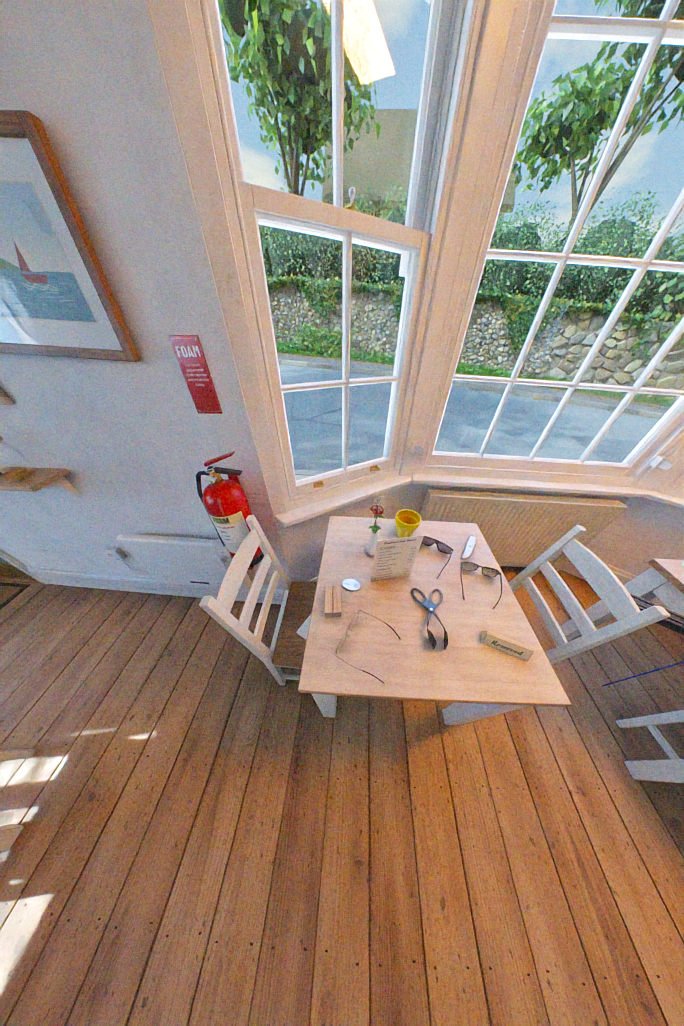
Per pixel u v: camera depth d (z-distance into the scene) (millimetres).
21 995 552
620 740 997
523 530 1393
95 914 652
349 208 541
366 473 1154
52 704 1054
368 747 993
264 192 457
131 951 611
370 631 659
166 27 299
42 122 351
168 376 629
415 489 1368
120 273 483
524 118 558
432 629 666
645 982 584
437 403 1034
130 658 1233
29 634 1300
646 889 701
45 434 772
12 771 877
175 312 529
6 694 1073
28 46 305
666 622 659
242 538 871
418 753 973
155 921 651
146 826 794
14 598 1474
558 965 608
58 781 864
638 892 697
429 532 983
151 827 792
